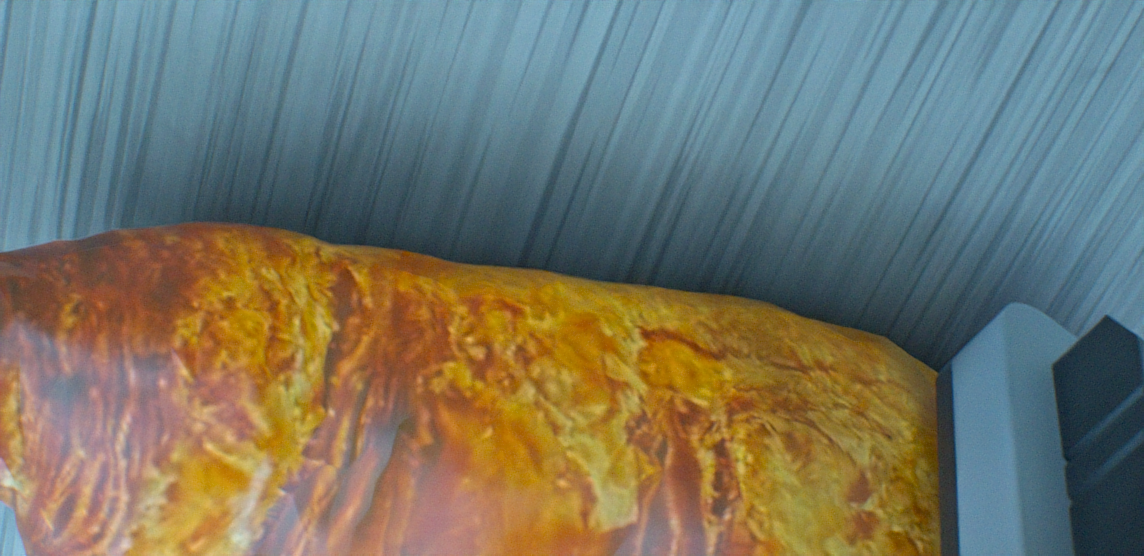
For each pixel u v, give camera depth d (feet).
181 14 0.417
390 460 0.398
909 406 0.442
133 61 0.426
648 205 0.457
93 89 0.431
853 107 0.437
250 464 0.390
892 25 0.422
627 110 0.437
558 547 0.397
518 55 0.426
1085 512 0.375
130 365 0.387
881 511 0.413
